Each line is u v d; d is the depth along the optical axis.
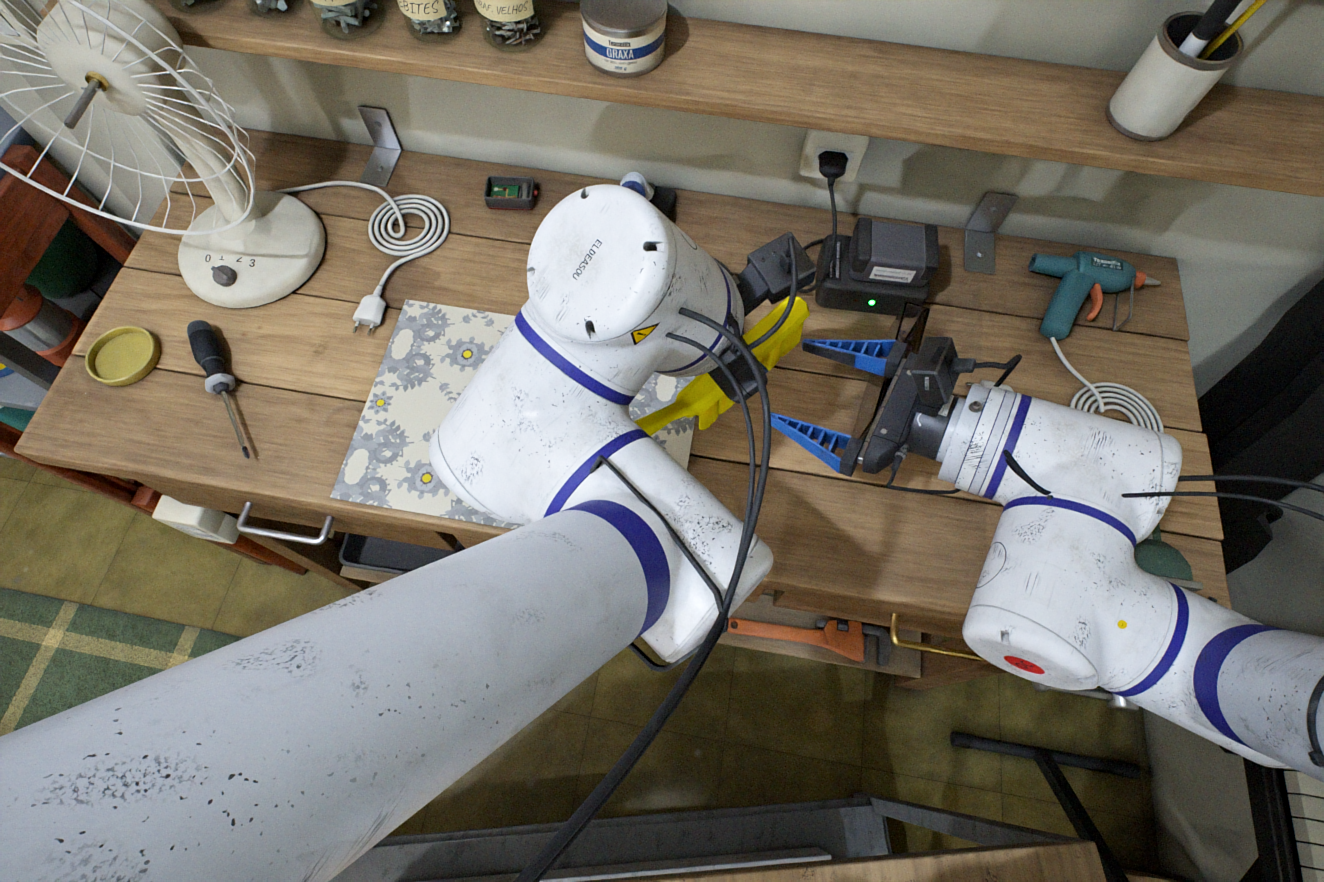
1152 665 0.504
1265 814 0.768
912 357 0.674
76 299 1.334
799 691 1.535
